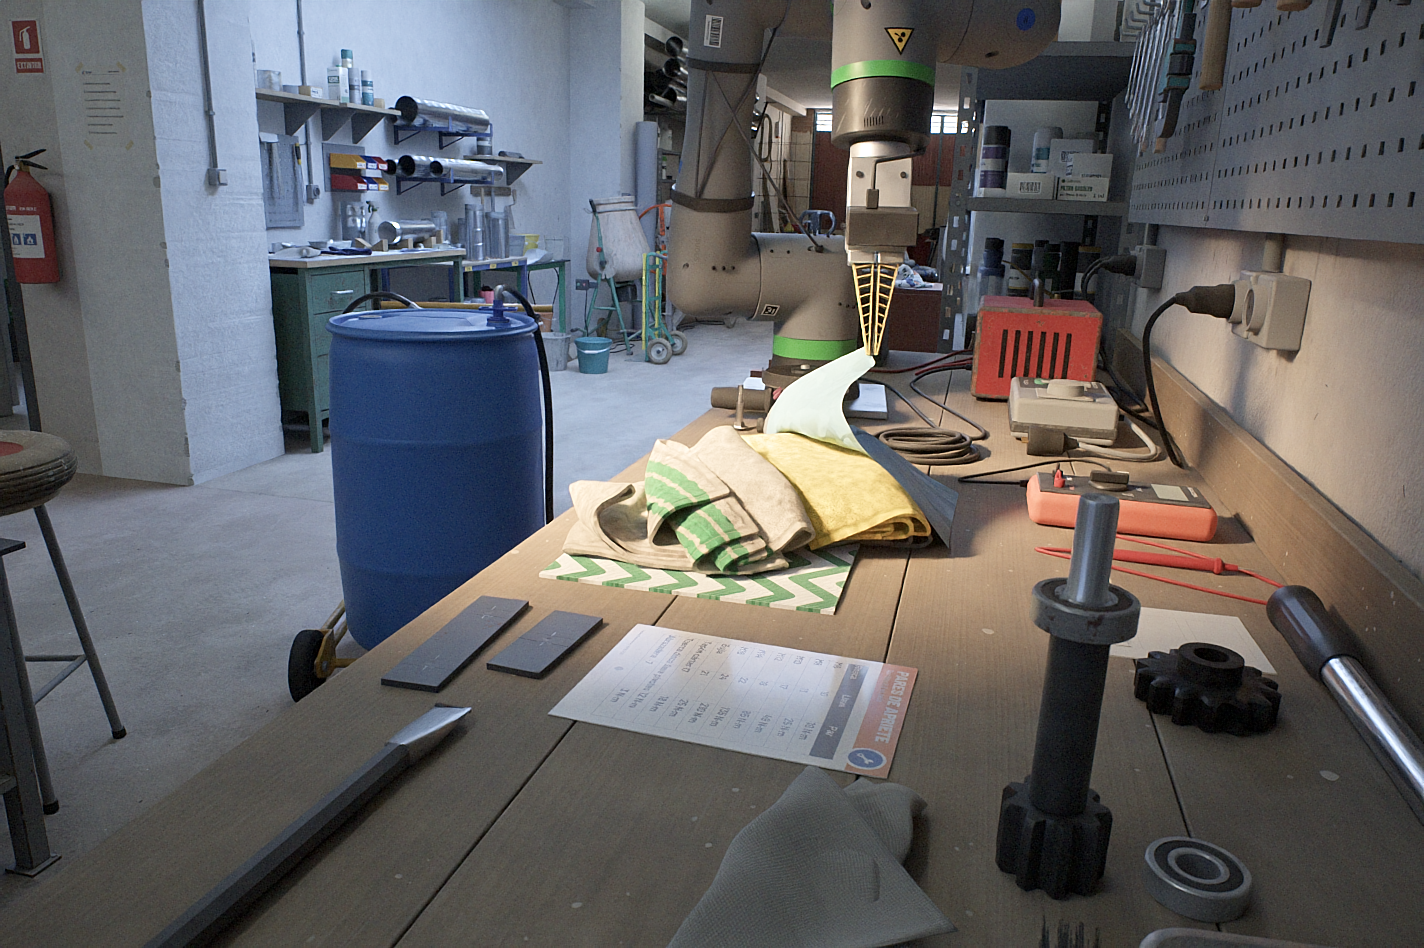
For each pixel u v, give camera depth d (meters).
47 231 3.937
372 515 2.372
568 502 4.131
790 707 0.640
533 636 0.721
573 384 6.732
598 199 8.007
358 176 5.620
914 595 0.835
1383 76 0.753
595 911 0.452
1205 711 0.622
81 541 3.490
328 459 4.664
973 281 3.198
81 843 1.891
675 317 9.387
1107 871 0.490
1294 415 1.037
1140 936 0.446
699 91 1.389
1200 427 1.278
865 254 1.014
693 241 1.469
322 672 2.436
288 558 3.400
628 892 0.465
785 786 0.555
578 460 4.795
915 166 17.695
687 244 1.475
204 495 4.059
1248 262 1.277
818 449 1.040
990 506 1.094
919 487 1.037
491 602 0.779
